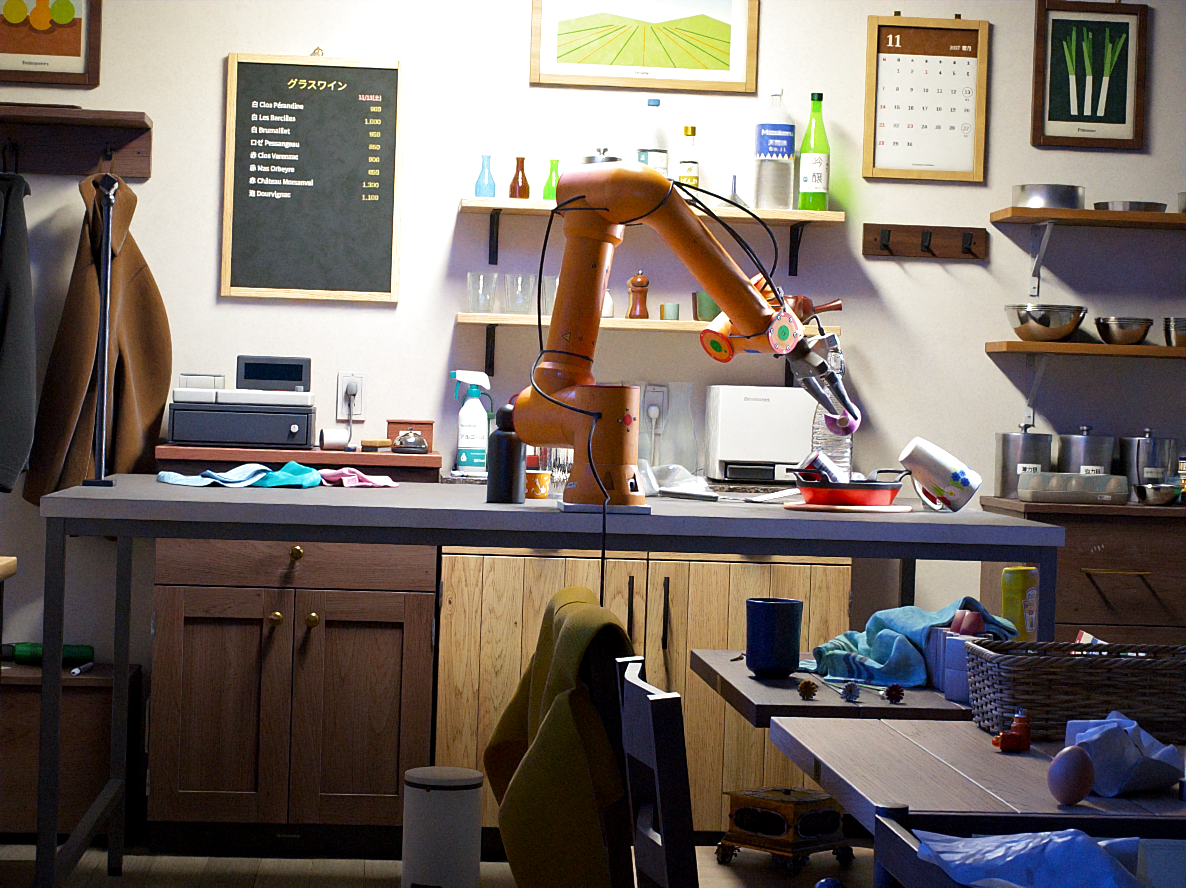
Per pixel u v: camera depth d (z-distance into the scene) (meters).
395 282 6.133
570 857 3.116
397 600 5.741
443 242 6.163
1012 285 6.287
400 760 5.748
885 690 3.175
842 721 2.932
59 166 6.059
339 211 6.124
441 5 6.152
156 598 5.694
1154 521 5.889
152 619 5.688
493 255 6.160
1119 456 6.319
